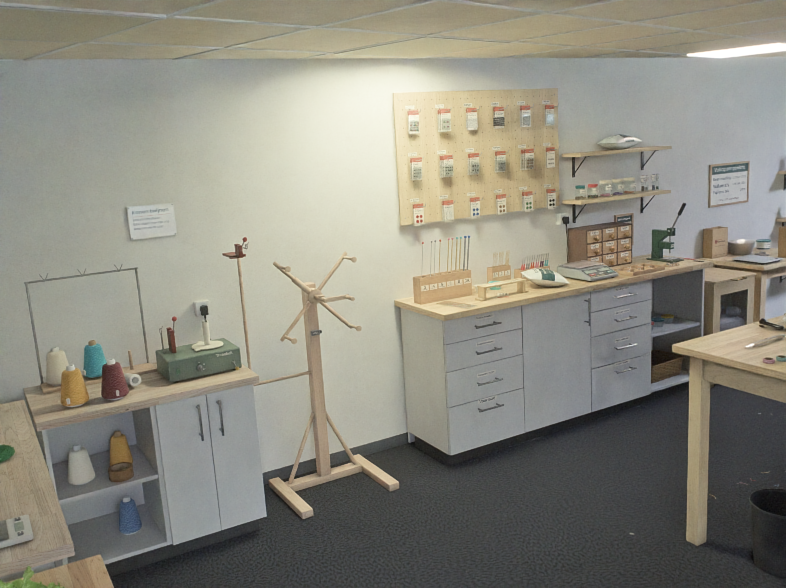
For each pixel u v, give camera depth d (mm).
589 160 5054
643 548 3333
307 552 3469
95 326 3626
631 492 3846
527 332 4349
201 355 3476
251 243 3957
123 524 3490
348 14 2661
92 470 3341
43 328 3512
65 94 3417
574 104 4919
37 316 3491
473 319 4140
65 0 2132
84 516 3673
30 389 3477
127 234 3639
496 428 4336
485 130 4559
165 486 3370
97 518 3686
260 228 3970
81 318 3589
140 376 3574
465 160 4518
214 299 3901
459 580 3179
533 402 4450
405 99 4256
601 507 3714
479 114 4521
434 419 4289
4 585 1491
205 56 3610
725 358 2995
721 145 5695
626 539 3414
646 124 5271
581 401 4648
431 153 4392
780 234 5532
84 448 3326
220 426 3453
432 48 3775
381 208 4314
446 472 4203
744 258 5493
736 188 5843
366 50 3689
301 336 4178
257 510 3608
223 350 3528
